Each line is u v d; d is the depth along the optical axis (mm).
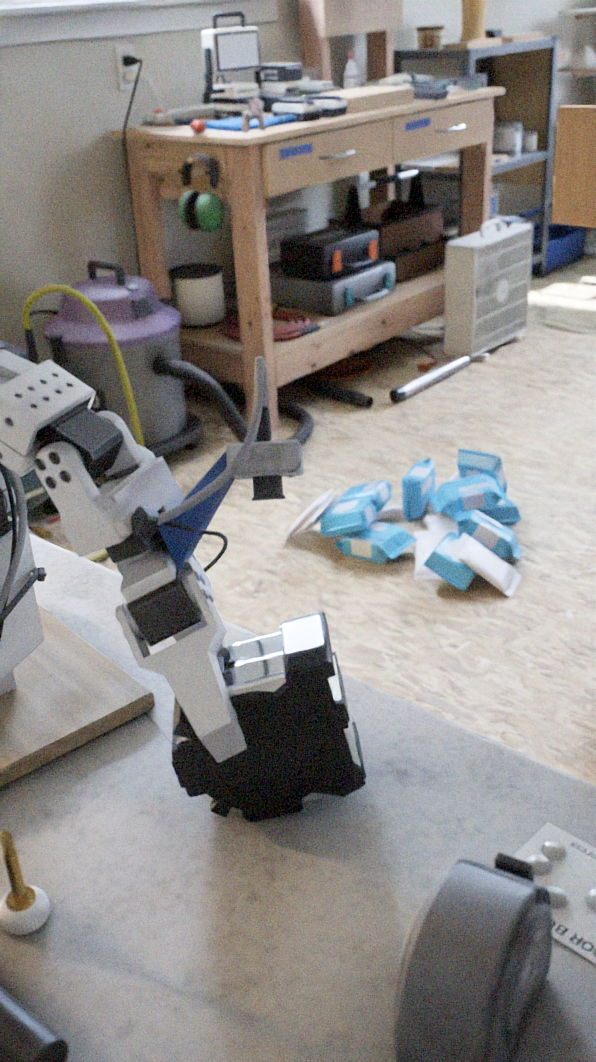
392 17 3436
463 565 2125
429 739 584
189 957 461
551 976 442
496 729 1741
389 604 2109
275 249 3333
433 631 2013
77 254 2909
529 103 4061
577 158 1458
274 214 3356
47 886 502
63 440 490
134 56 2834
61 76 2717
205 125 2750
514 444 2794
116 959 462
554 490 2532
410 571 2222
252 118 2616
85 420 503
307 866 505
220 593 2184
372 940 463
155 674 655
